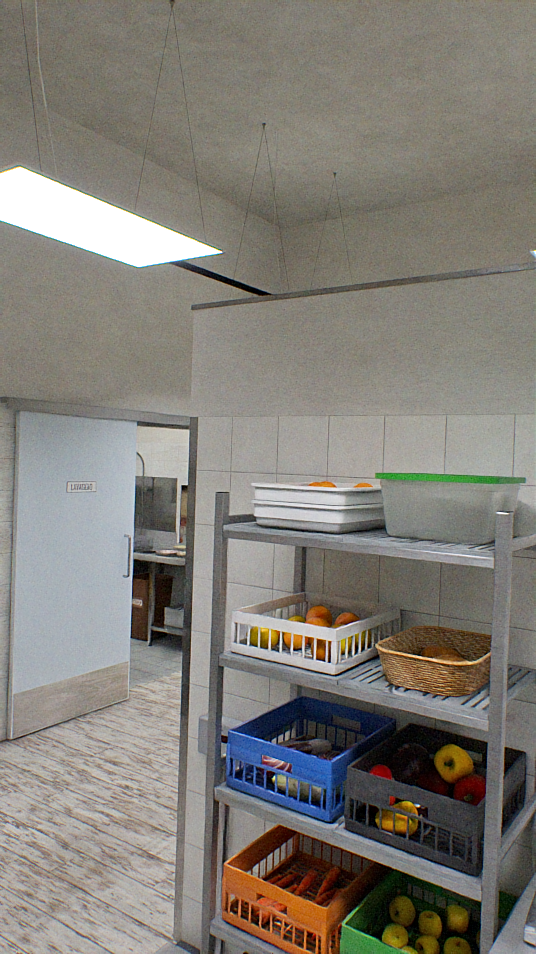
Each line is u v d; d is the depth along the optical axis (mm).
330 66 4079
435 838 1669
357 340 2296
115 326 5240
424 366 2166
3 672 4562
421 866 1664
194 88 4373
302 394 2413
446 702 1657
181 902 2699
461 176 5565
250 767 2110
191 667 2683
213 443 2631
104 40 3897
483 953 1577
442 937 1985
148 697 5477
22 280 4575
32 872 3147
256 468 2519
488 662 1785
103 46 3955
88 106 4644
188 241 3332
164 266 5641
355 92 4356
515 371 2012
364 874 2007
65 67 4184
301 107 4563
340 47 3889
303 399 2411
